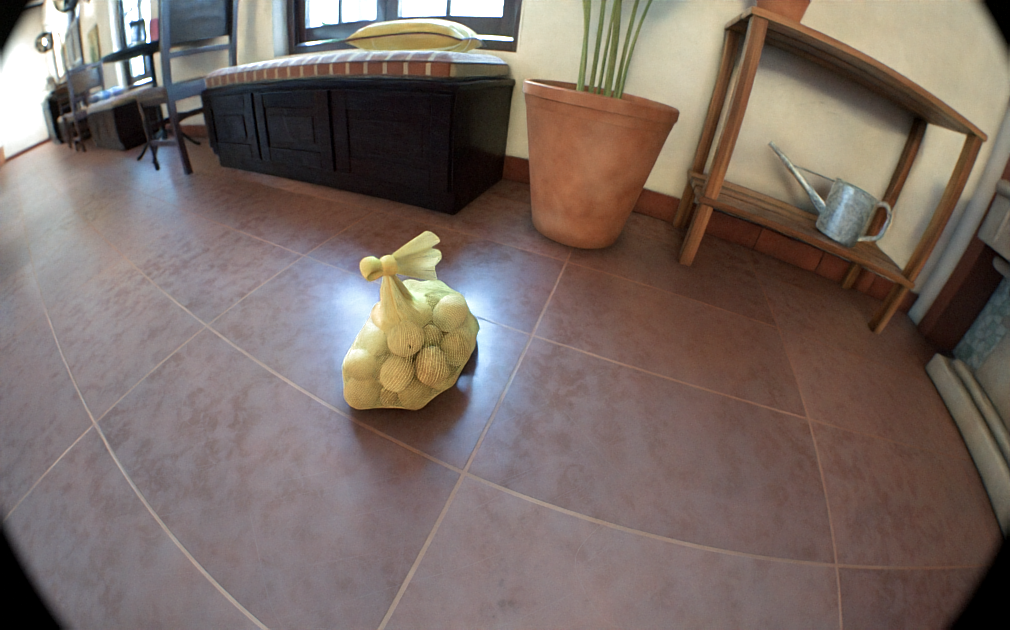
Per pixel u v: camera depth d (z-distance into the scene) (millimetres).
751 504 418
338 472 423
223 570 275
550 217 966
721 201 864
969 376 505
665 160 1150
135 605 190
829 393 606
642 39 955
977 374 489
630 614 306
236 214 994
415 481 432
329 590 297
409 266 474
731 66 860
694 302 842
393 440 478
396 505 401
